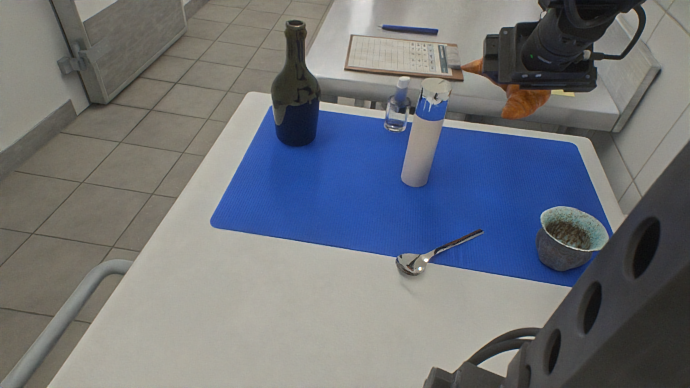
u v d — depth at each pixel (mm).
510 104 586
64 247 1649
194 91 2509
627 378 116
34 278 1546
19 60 1889
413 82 875
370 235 583
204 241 563
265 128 752
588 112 831
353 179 667
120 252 1644
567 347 134
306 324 484
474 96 848
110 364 442
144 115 2303
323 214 607
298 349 463
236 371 443
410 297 518
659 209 105
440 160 714
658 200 107
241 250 555
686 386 110
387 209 622
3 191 1842
